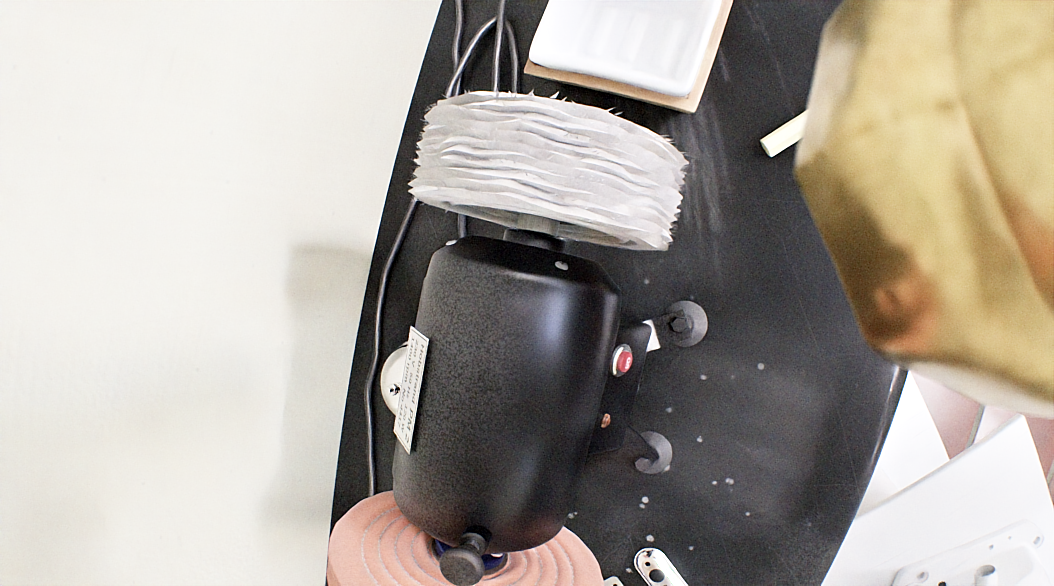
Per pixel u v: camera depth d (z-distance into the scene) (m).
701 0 0.257
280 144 0.301
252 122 0.276
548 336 0.175
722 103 0.288
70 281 0.194
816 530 0.257
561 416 0.184
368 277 0.419
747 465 0.280
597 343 0.188
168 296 0.255
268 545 0.373
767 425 0.275
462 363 0.178
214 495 0.313
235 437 0.325
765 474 0.275
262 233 0.309
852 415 0.252
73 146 0.177
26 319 0.173
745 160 0.282
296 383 0.372
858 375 0.251
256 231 0.304
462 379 0.178
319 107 0.320
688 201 0.299
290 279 0.343
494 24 0.360
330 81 0.320
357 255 0.400
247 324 0.316
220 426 0.310
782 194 0.272
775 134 0.263
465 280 0.179
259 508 0.358
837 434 0.255
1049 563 0.251
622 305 0.319
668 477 0.303
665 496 0.303
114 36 0.176
